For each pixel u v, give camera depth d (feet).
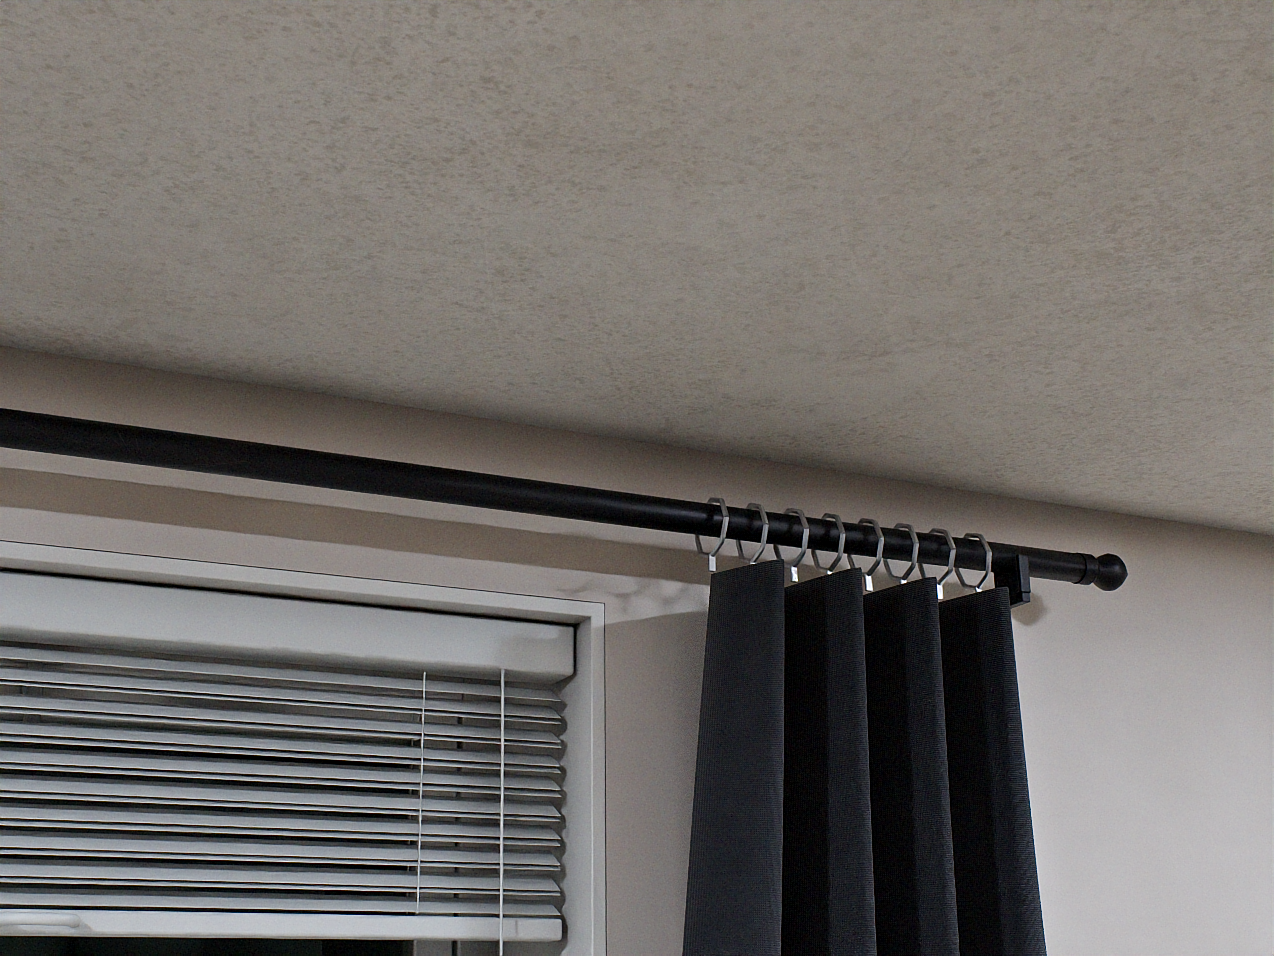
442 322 3.798
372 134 3.009
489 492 3.964
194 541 3.964
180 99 2.893
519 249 3.451
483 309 3.733
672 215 3.316
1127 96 2.917
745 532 4.251
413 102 2.908
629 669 4.358
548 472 4.422
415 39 2.726
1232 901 4.994
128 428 3.642
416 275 3.564
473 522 4.287
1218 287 3.667
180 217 3.304
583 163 3.116
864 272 3.573
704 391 4.220
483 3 2.634
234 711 4.072
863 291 3.664
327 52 2.760
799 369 4.088
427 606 4.236
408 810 4.148
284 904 3.958
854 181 3.193
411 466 3.902
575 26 2.696
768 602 4.021
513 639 4.332
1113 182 3.209
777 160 3.113
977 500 5.017
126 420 3.977
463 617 4.290
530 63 2.796
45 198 3.226
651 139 3.036
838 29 2.712
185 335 3.854
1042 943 4.092
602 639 4.349
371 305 3.706
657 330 3.853
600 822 4.201
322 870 4.059
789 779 4.180
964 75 2.846
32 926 3.692
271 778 4.024
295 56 2.770
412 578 4.172
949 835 4.032
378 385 4.158
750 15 2.672
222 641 4.008
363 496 4.179
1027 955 4.079
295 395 4.178
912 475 4.871
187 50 2.751
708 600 4.519
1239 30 2.731
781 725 3.922
